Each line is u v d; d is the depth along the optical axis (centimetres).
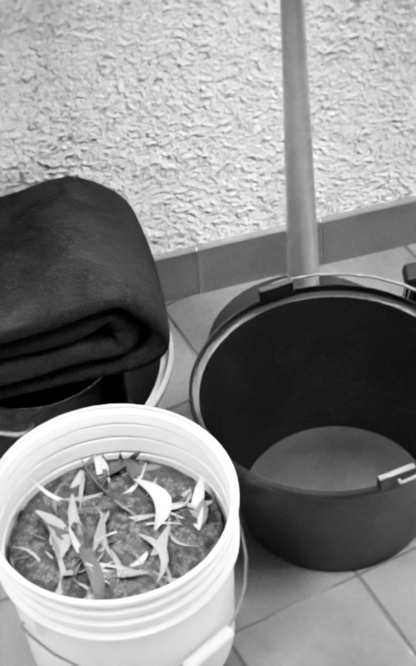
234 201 254.3
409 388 232.7
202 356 223.6
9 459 207.1
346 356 235.3
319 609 220.2
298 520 212.8
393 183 260.2
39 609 195.6
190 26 230.3
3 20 221.7
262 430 237.9
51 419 224.3
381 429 239.8
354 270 265.6
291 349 234.1
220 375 226.8
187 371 252.7
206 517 205.7
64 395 249.9
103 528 204.7
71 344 221.7
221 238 258.8
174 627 198.3
